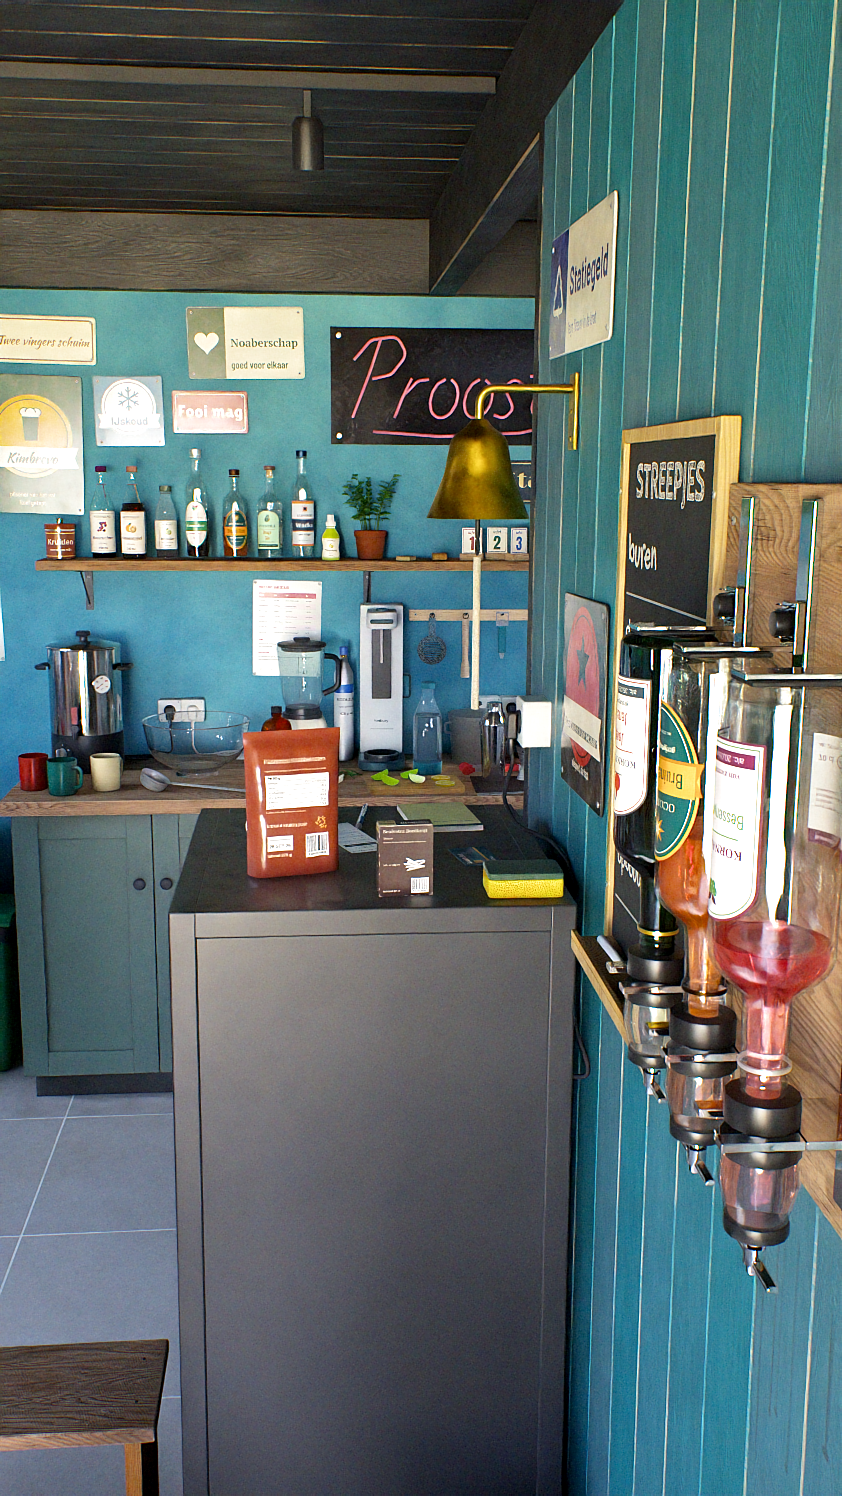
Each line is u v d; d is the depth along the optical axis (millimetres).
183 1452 1768
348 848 1906
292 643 4030
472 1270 1751
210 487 4113
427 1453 1798
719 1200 1226
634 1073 1539
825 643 911
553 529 1995
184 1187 1696
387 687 4131
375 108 2795
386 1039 1680
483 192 2794
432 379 4080
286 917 1637
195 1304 1728
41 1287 3014
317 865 1784
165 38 2364
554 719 2002
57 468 4063
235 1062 1671
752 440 1116
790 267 1026
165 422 4066
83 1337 2841
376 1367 1767
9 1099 3911
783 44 1041
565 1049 1699
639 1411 1539
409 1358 1769
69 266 3914
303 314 4035
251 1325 1742
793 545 969
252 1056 1671
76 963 3795
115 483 4089
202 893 1699
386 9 2211
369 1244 1733
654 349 1421
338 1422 1779
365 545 4049
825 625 911
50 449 4050
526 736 2032
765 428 1083
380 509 4054
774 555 1007
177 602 4173
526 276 4015
